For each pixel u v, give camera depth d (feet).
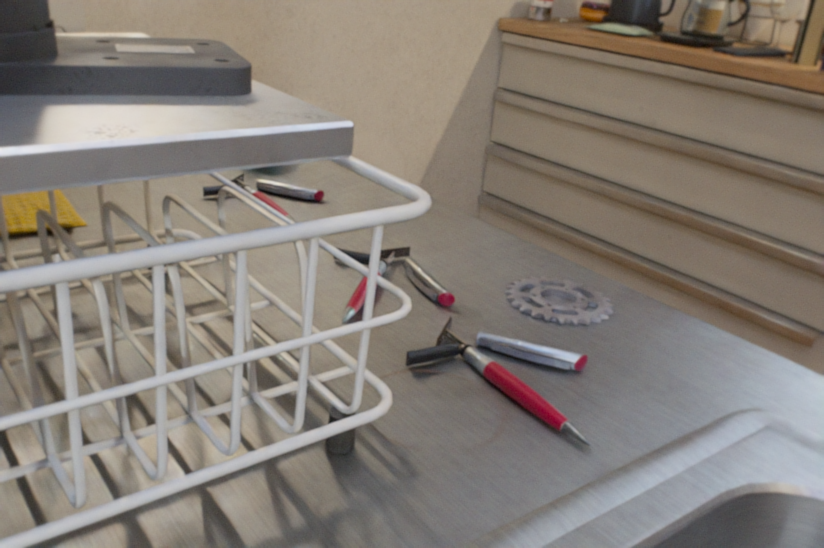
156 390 0.895
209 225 1.124
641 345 1.569
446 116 6.904
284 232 0.889
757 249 5.283
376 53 6.204
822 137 4.902
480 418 1.287
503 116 7.105
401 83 6.467
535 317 1.643
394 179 1.102
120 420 1.053
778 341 5.407
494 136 7.247
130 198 2.154
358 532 1.025
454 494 1.108
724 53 5.417
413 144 6.805
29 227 1.870
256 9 5.470
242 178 2.337
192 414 1.112
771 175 5.105
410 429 1.244
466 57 6.773
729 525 1.176
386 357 1.449
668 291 6.045
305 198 2.257
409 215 0.993
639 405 1.363
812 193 5.021
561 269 1.907
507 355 1.490
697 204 5.700
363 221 0.951
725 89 5.359
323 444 1.192
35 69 0.840
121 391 0.856
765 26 6.123
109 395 0.848
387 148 6.650
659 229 6.000
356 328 1.031
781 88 4.943
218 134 0.768
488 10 6.712
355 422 1.120
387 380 1.374
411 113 6.655
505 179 7.237
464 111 7.008
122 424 1.057
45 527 0.886
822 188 4.858
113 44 1.002
